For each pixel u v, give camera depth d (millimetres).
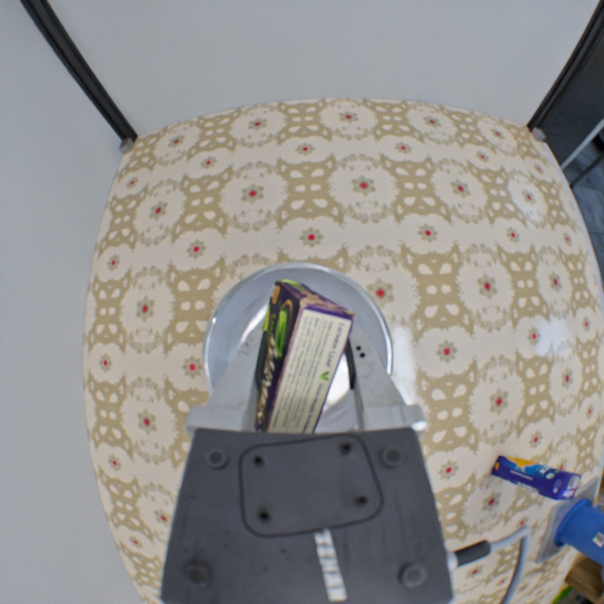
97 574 195
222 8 249
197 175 457
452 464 320
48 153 268
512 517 276
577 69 205
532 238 394
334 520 50
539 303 366
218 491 56
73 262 377
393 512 51
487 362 353
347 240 408
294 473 62
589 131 519
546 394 328
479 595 223
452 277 386
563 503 248
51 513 188
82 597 119
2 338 205
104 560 236
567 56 200
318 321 123
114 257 430
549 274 376
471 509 295
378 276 393
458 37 287
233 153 464
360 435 72
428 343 366
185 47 315
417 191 423
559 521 235
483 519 285
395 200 421
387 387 106
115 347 390
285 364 123
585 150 1386
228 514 51
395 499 54
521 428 320
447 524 293
